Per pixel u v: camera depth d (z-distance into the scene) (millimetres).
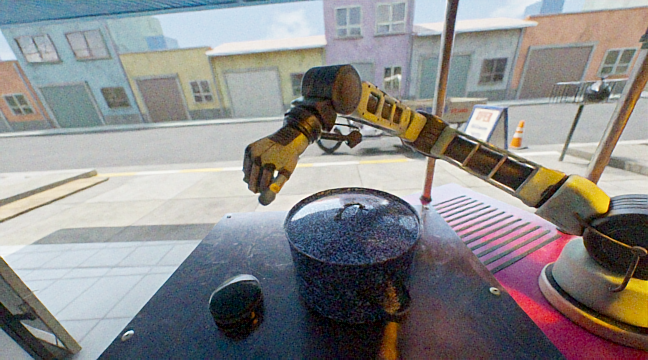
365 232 346
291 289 420
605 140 589
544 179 459
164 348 333
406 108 519
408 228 360
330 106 321
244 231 613
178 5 1888
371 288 309
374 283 305
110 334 1106
